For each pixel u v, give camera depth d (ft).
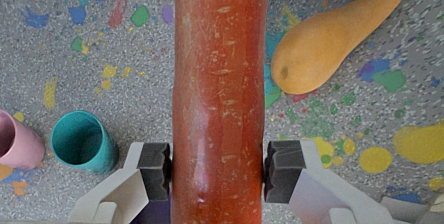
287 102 1.073
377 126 1.013
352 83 1.035
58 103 1.260
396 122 1.004
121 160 1.190
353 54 1.041
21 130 1.090
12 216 1.276
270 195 0.310
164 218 1.129
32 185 1.264
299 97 1.065
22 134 1.093
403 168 0.992
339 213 0.228
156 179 0.314
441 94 0.993
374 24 0.948
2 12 1.326
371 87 1.024
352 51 1.042
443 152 0.978
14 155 1.094
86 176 1.217
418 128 0.994
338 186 0.248
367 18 0.912
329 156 1.034
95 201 0.272
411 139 0.993
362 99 1.026
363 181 1.011
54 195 1.241
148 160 0.309
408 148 0.992
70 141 1.136
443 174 0.975
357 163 1.017
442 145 0.980
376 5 0.919
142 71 1.191
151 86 1.180
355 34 0.901
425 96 0.998
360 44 1.040
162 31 1.183
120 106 1.203
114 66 1.217
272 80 1.088
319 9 1.072
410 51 1.015
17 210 1.273
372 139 1.013
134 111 1.189
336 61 0.888
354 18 0.889
